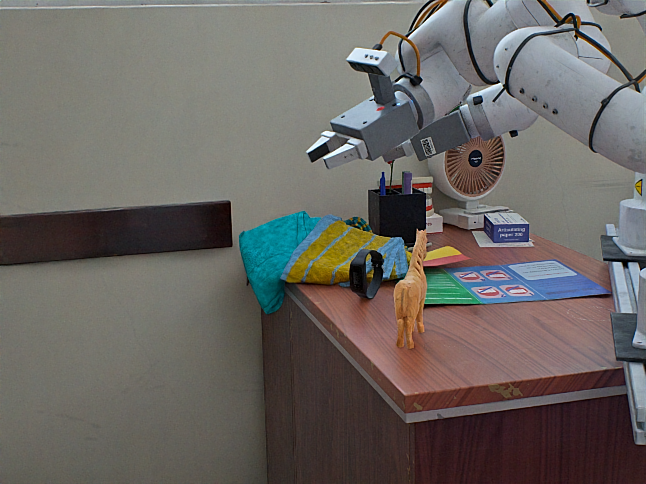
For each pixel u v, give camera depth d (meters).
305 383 1.674
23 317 1.939
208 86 1.946
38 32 1.839
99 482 2.052
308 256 1.612
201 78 1.939
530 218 2.203
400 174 2.096
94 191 1.927
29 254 1.900
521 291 1.521
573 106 1.054
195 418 2.081
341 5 1.987
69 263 1.942
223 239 2.000
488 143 2.058
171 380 2.049
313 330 1.587
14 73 1.842
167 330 2.025
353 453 1.405
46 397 1.984
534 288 1.537
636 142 1.004
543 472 1.195
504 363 1.195
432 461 1.149
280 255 1.663
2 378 1.952
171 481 2.095
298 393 1.735
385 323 1.372
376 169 2.079
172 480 2.095
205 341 2.052
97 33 1.869
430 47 1.345
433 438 1.143
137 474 2.071
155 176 1.954
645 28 1.395
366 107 1.369
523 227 1.862
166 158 1.953
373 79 1.346
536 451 1.186
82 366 1.992
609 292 1.488
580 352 1.229
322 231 1.657
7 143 1.864
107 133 1.911
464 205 2.071
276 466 1.995
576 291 1.504
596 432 1.204
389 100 1.352
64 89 1.873
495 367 1.182
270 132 2.000
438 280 1.592
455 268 1.679
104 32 1.872
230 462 2.124
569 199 2.220
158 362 2.034
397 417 1.194
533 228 2.210
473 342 1.279
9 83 1.844
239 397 2.099
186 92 1.937
